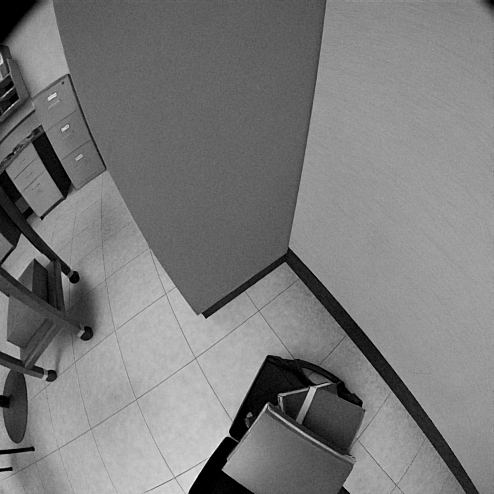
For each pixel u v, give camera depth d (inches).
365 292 20.02
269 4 5.26
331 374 22.70
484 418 7.90
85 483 11.26
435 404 14.79
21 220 13.73
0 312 21.42
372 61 7.26
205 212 14.94
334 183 16.72
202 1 3.90
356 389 22.78
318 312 28.89
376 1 3.77
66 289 28.56
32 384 16.52
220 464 14.07
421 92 6.15
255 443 11.22
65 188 48.75
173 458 17.27
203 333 26.70
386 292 17.18
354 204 15.98
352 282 21.28
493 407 6.96
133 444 17.22
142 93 6.12
